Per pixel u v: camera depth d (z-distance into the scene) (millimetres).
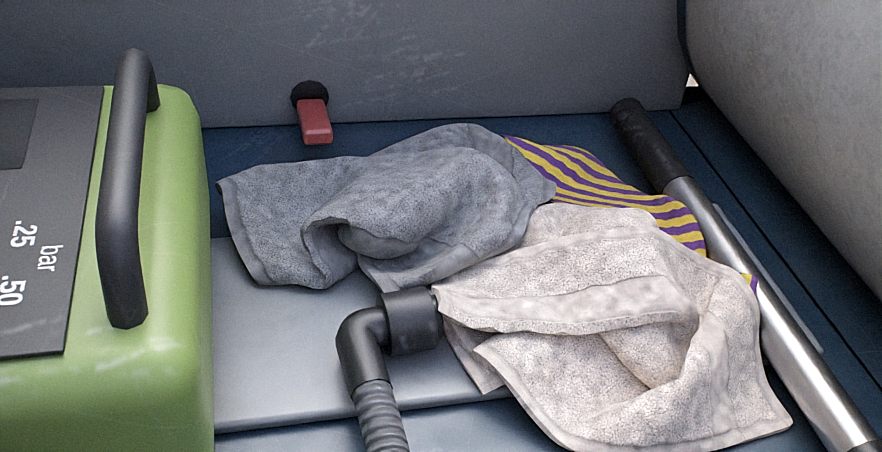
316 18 665
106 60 648
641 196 688
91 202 430
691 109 816
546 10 708
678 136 784
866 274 576
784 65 591
